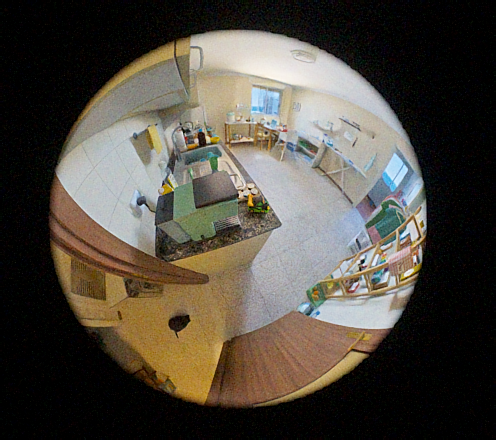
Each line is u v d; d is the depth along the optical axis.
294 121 2.483
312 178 2.228
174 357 0.448
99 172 0.122
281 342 0.432
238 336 0.751
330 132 1.598
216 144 1.065
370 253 0.865
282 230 1.494
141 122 0.310
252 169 2.274
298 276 1.143
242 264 1.228
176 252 0.440
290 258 1.277
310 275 1.132
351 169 1.542
